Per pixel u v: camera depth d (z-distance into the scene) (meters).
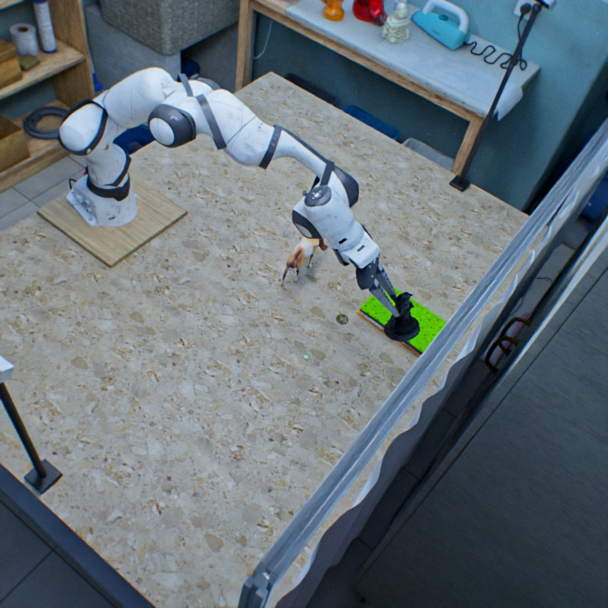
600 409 0.934
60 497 1.414
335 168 1.495
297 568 1.392
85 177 1.901
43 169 3.110
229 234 1.983
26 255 1.819
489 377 2.170
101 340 1.680
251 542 1.412
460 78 2.511
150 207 1.982
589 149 1.359
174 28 2.846
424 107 3.138
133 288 1.800
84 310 1.731
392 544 1.659
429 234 2.112
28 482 1.424
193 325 1.751
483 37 2.749
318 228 1.429
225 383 1.652
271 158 1.448
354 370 1.734
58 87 3.198
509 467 1.153
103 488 1.440
